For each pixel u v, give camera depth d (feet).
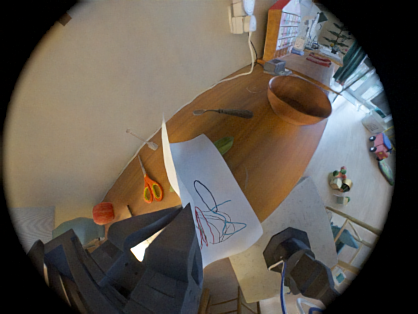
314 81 0.502
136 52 0.364
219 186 0.526
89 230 0.594
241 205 0.467
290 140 0.473
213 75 0.910
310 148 0.397
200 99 0.908
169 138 0.847
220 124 0.708
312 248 0.402
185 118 0.870
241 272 0.619
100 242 0.755
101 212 0.523
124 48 0.296
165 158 0.457
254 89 0.722
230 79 0.887
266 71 0.724
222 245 0.413
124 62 0.370
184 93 0.912
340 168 1.340
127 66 0.405
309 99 0.399
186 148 0.655
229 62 0.843
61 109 0.240
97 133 0.576
